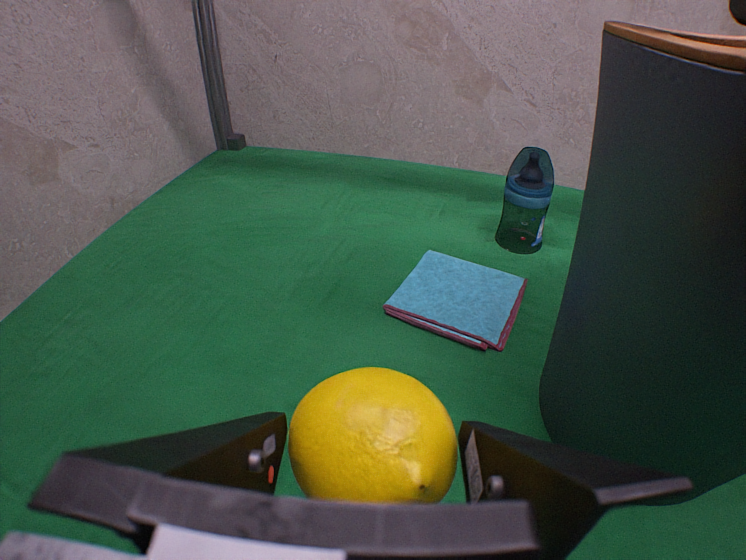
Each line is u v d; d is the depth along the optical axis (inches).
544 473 2.80
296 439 5.45
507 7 20.87
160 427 13.25
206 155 31.92
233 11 25.99
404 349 16.08
